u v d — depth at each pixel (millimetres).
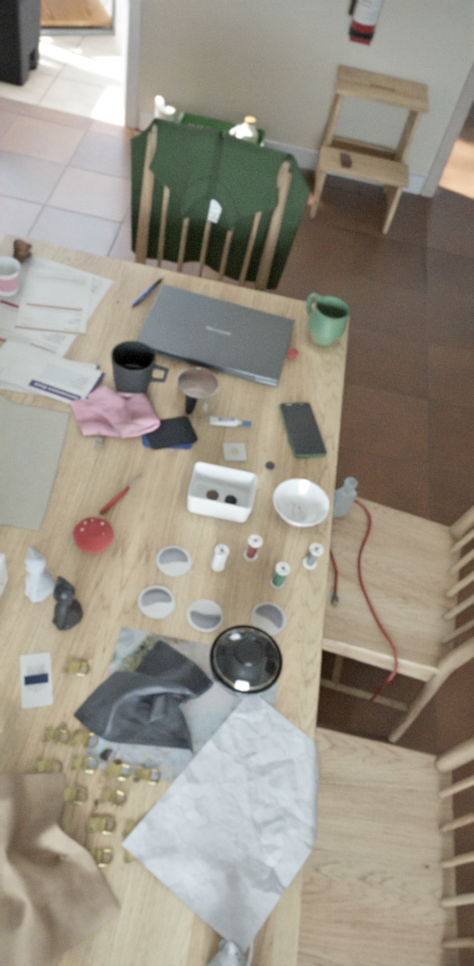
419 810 1387
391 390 2748
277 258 2163
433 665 1576
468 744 1352
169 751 1090
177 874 992
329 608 1619
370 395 2715
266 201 1973
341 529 1756
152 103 3481
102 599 1222
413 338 2953
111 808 1032
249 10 3114
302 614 1265
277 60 3251
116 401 1470
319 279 3090
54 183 3200
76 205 3130
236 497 1392
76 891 961
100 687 1131
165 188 2041
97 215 3111
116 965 923
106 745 1081
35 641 1161
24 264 1701
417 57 3160
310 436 1508
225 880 996
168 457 1427
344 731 1926
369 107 3350
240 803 1062
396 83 3185
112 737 1088
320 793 1378
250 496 1378
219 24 3173
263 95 3377
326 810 1361
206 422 1498
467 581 1623
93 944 933
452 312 3096
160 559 1282
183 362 1593
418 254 3316
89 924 941
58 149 3364
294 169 1954
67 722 1093
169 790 1057
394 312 3035
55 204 3110
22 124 3442
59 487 1344
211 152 1922
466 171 3844
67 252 1753
